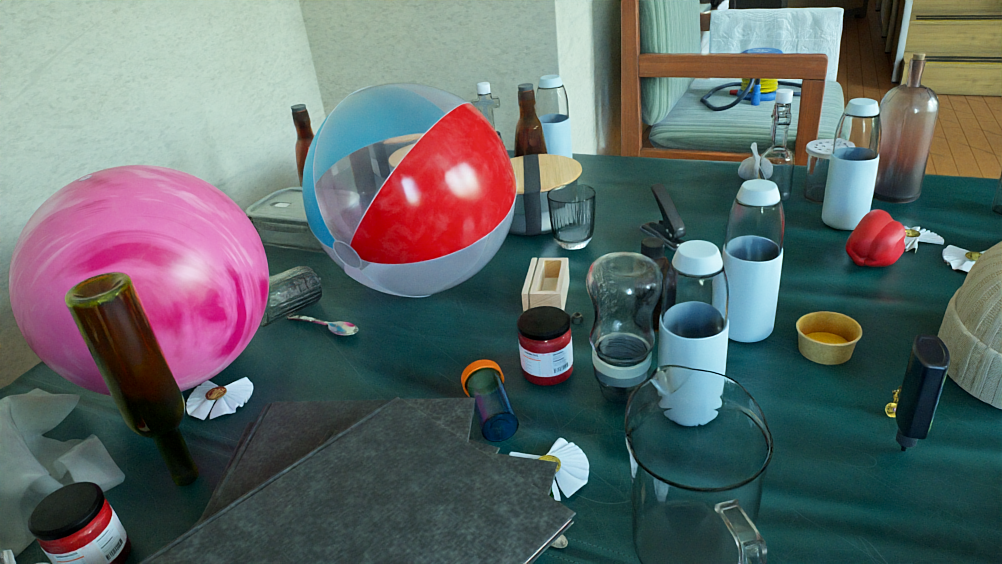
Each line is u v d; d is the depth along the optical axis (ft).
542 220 3.797
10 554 1.979
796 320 2.932
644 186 4.377
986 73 10.270
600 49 5.896
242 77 5.210
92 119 4.144
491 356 2.917
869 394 2.477
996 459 2.141
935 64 10.494
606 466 2.289
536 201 3.704
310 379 2.905
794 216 3.793
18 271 2.381
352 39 5.634
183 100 4.743
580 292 3.298
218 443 2.598
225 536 1.812
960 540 1.919
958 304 2.521
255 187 5.491
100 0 4.082
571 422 2.527
